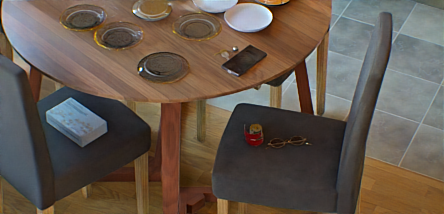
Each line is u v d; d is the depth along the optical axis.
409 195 3.981
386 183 4.038
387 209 3.917
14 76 3.013
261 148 3.409
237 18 3.436
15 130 3.200
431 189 4.009
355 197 3.268
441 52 4.780
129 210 3.904
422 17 5.024
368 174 4.081
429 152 4.192
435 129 4.314
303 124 3.516
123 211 3.899
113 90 3.121
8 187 3.998
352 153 3.171
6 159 3.357
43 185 3.263
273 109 3.588
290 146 3.424
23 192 3.346
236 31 3.387
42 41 3.333
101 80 3.161
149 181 4.015
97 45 3.315
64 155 3.373
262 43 3.331
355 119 3.112
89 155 3.382
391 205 3.935
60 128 3.461
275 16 3.463
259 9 3.477
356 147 3.157
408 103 4.459
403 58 4.735
